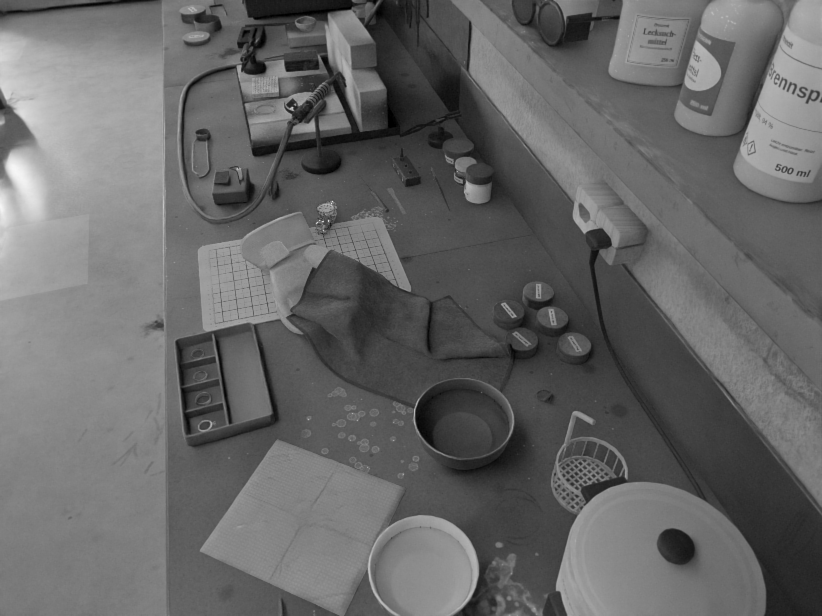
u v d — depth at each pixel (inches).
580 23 27.19
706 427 33.13
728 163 21.32
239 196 52.43
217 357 39.80
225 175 53.17
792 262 17.63
